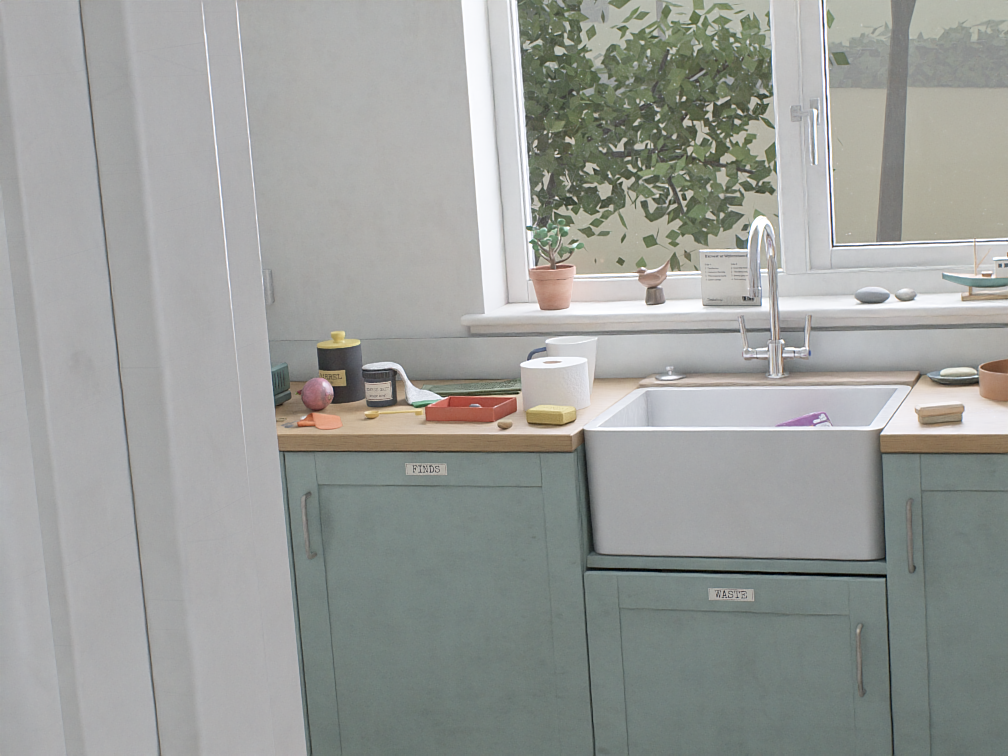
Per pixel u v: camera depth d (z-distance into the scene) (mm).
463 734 4081
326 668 4154
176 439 419
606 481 3902
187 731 430
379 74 4531
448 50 4465
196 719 429
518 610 3987
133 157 408
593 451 3899
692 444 3827
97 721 411
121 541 420
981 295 4213
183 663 427
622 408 4096
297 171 4645
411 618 4070
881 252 4411
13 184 387
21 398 394
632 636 3915
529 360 4269
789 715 3838
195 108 428
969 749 3732
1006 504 3621
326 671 4156
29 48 389
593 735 3988
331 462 4059
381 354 4627
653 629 3898
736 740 3884
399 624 4082
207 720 431
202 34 432
